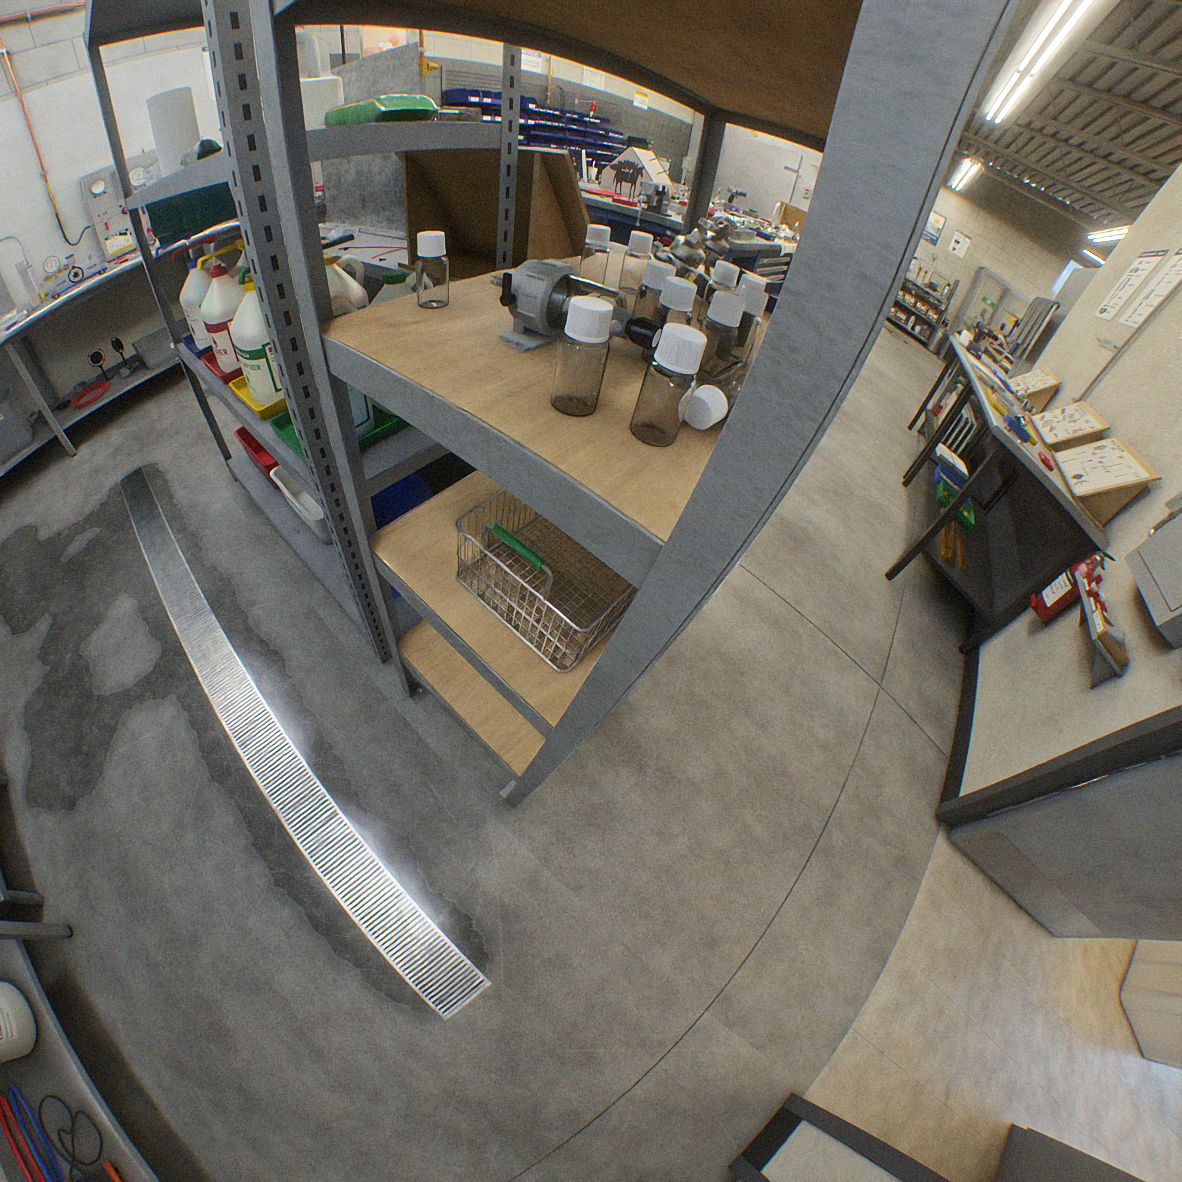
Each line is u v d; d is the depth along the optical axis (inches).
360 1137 21.23
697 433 11.70
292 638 52.92
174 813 40.01
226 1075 23.80
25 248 52.14
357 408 30.77
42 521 66.89
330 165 43.83
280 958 32.48
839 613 54.49
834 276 3.56
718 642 52.30
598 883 37.20
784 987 27.90
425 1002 30.80
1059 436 29.01
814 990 26.73
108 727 45.02
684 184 179.32
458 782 43.44
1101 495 19.17
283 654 51.65
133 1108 18.30
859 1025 22.17
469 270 32.47
